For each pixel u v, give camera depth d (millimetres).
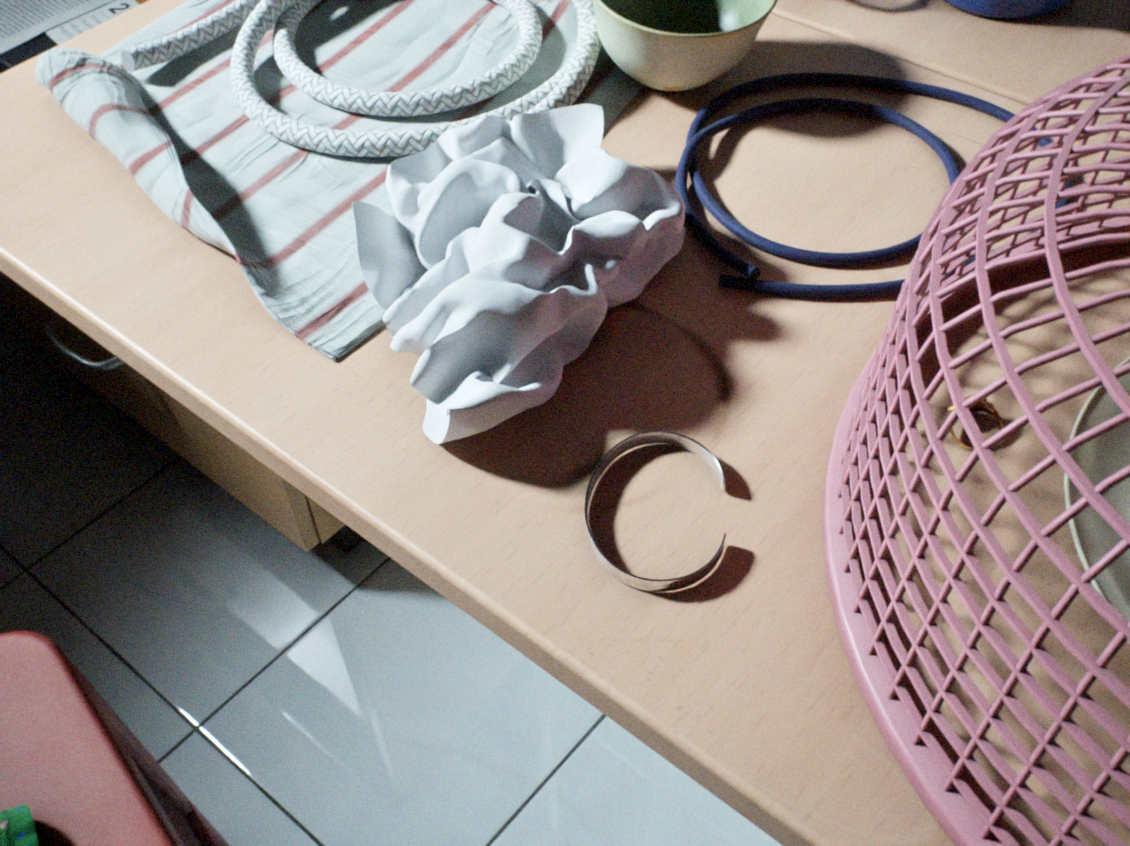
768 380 429
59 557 1298
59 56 555
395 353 446
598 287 414
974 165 351
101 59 570
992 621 358
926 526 302
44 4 1008
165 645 1216
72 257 492
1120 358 430
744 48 532
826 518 377
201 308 468
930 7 602
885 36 585
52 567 1289
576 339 426
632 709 344
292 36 590
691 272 471
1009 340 438
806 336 444
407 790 1100
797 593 367
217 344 453
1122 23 585
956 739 304
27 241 501
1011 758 328
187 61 592
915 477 306
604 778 1101
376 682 1178
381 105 544
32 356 1517
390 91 567
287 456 414
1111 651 247
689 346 443
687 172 505
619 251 432
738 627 360
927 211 491
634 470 403
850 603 353
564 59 580
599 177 453
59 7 1003
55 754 647
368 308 462
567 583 373
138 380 1243
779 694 344
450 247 441
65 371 1496
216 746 1137
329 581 1263
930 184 503
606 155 456
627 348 443
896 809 319
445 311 411
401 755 1124
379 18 614
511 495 398
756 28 523
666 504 393
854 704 341
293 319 456
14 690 675
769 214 494
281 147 539
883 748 331
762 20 519
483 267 410
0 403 1462
